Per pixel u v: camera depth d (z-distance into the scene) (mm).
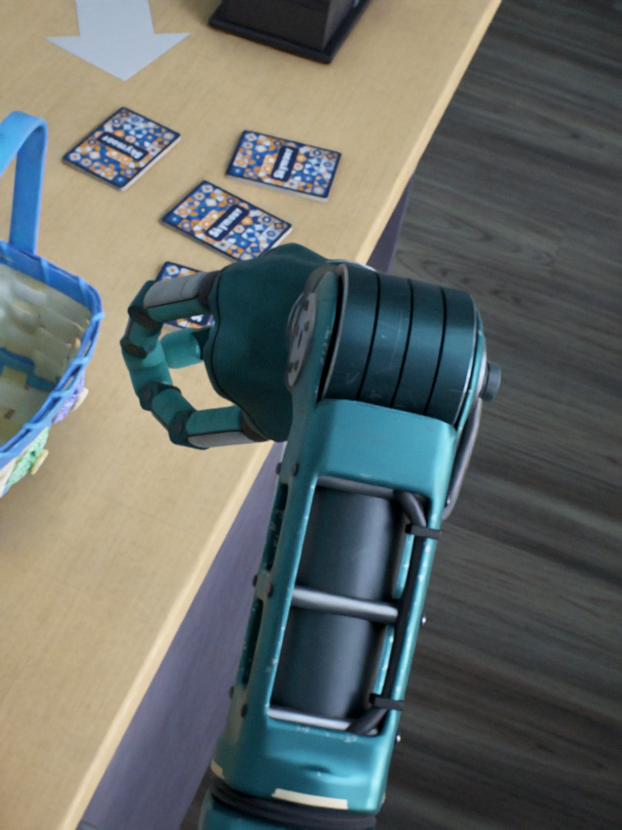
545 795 1818
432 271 2409
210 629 1270
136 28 1283
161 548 933
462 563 2037
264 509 1323
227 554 1203
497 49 2845
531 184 2587
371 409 520
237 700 539
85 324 942
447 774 1822
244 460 987
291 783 506
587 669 1948
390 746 520
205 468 979
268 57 1280
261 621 523
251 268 656
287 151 1193
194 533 944
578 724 1891
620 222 2552
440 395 523
